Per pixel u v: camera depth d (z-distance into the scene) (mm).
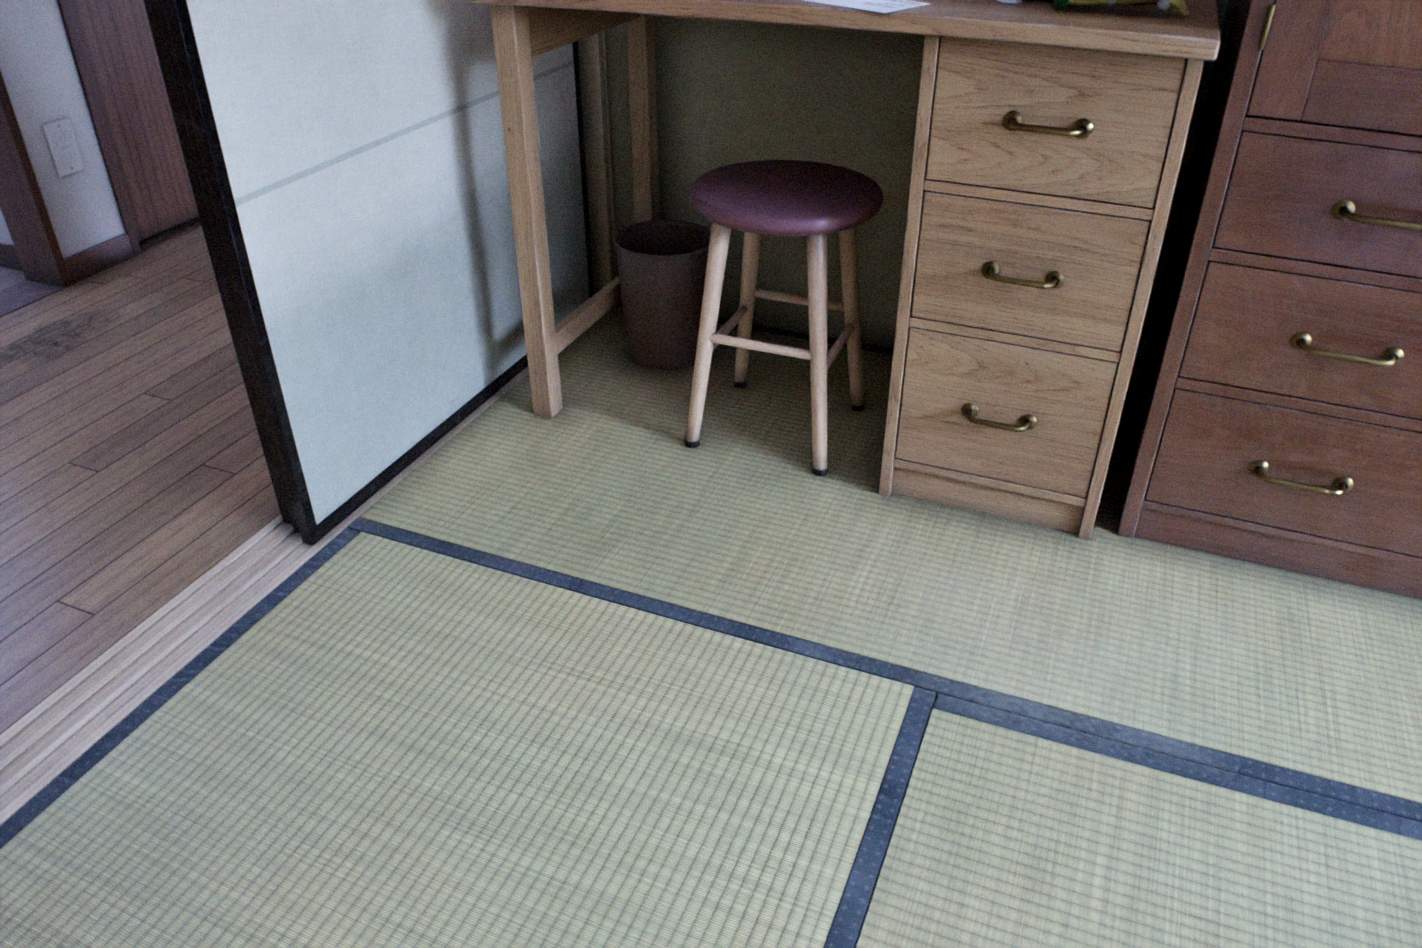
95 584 1446
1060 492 1519
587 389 1928
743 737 1215
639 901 1031
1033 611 1402
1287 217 1235
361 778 1160
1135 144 1234
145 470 1696
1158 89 1193
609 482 1667
